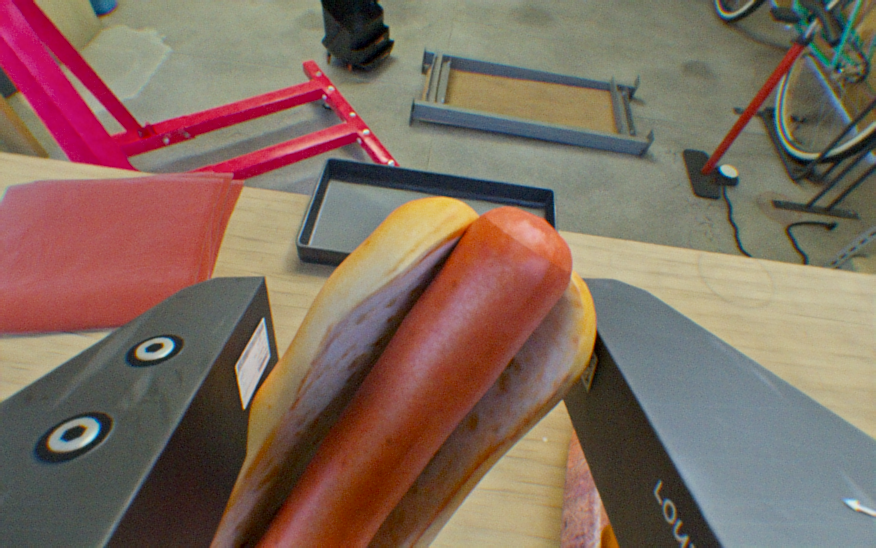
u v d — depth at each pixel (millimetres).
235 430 83
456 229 76
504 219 71
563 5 2542
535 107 1947
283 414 86
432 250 74
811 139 2021
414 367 76
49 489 54
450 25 2332
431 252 74
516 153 1821
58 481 55
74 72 1252
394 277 73
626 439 72
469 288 71
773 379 73
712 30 2511
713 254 404
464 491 90
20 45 892
